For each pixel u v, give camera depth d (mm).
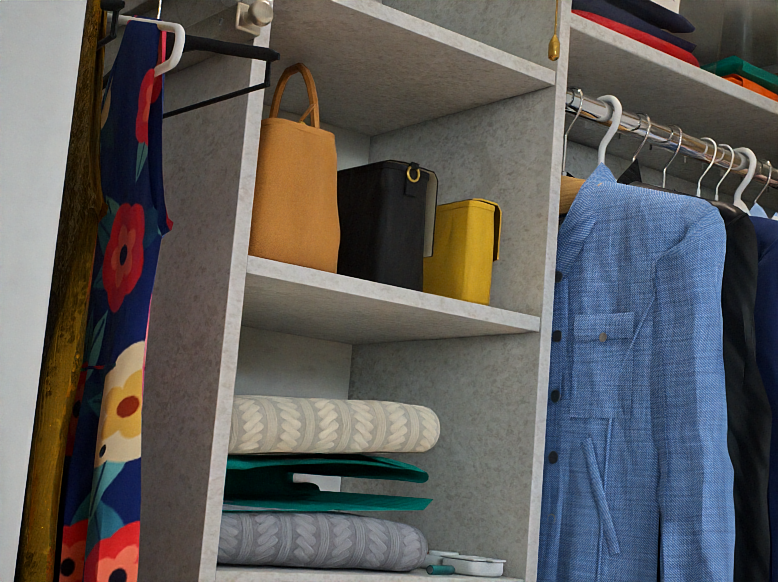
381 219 1439
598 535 1426
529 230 1521
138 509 968
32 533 932
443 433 1584
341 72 1543
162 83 1040
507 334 1521
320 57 1495
